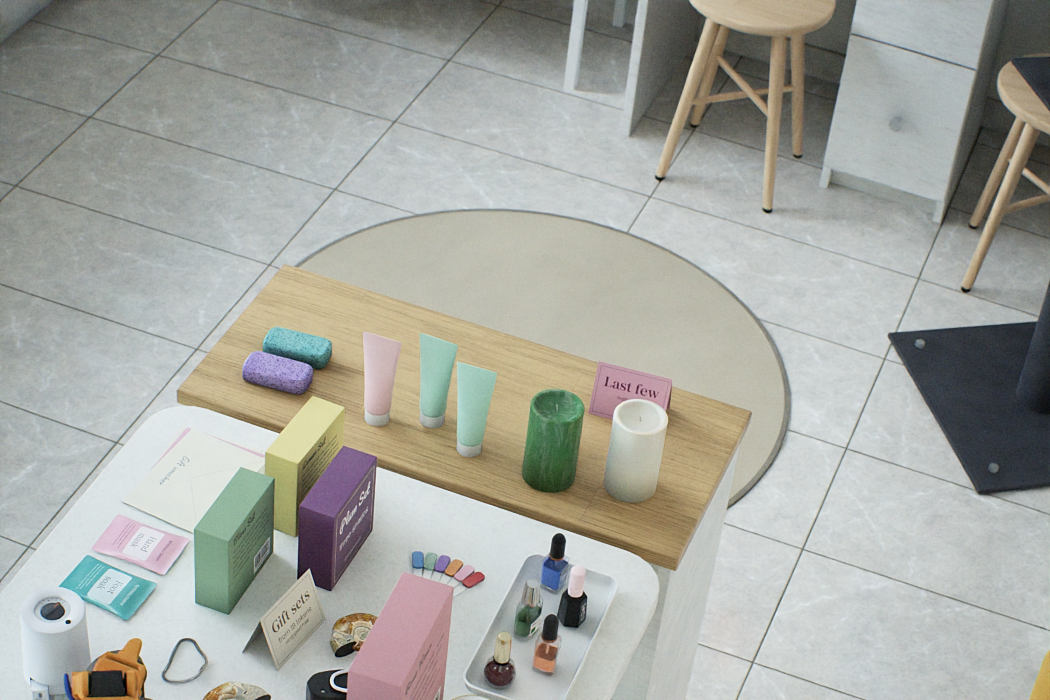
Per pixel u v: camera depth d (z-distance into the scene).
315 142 4.592
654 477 2.680
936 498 3.894
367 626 2.454
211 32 4.911
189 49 4.844
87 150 4.492
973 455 3.980
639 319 4.210
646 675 2.771
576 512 2.670
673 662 2.941
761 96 4.922
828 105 4.923
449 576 2.544
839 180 4.659
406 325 2.925
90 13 4.934
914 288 4.395
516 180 4.551
